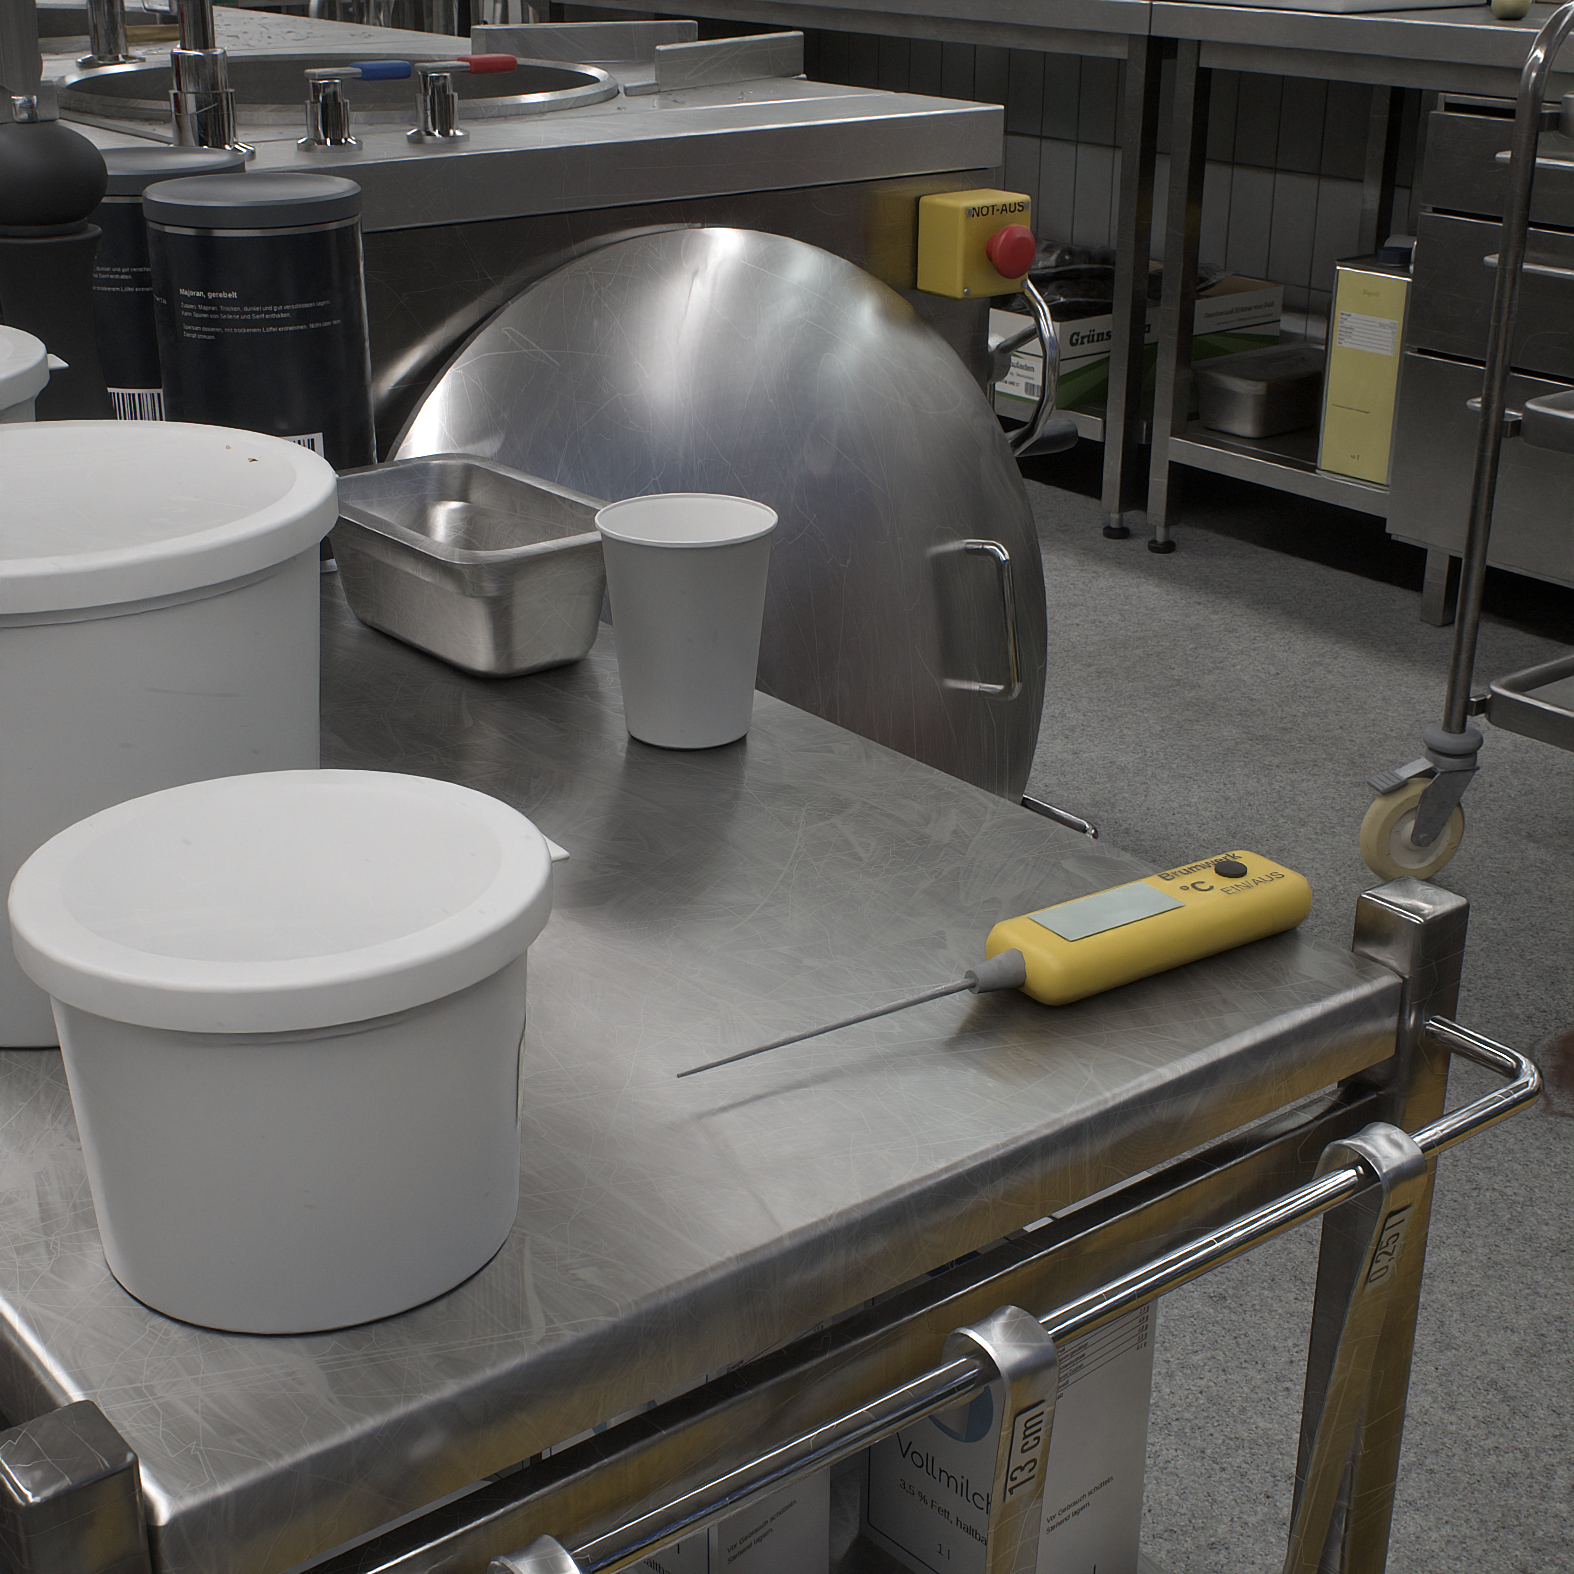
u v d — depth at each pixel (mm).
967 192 1751
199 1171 561
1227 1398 1756
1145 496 4166
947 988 735
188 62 1414
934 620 1719
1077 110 4694
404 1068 560
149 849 606
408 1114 566
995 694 1749
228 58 1982
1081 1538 898
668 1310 601
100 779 685
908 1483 928
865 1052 719
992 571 1764
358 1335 582
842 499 1651
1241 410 3711
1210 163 4455
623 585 932
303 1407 556
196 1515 526
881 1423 587
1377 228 4080
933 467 1713
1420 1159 703
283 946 554
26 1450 509
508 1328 585
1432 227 3246
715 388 1585
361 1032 549
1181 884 788
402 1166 571
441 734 972
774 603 1617
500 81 1994
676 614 926
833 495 1645
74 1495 501
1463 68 3178
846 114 1703
